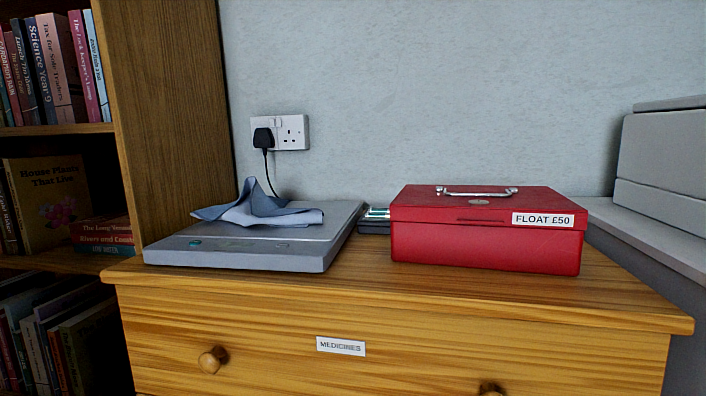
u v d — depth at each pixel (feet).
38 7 2.181
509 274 1.420
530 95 2.299
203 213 2.093
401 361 1.379
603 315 1.121
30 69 2.026
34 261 2.251
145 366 1.732
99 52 1.907
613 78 2.170
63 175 2.576
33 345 2.558
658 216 1.668
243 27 2.665
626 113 2.193
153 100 2.037
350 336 1.411
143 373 1.746
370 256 1.678
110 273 1.605
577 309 1.144
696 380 1.188
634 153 1.865
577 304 1.166
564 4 2.148
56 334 2.462
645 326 1.098
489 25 2.269
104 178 3.177
